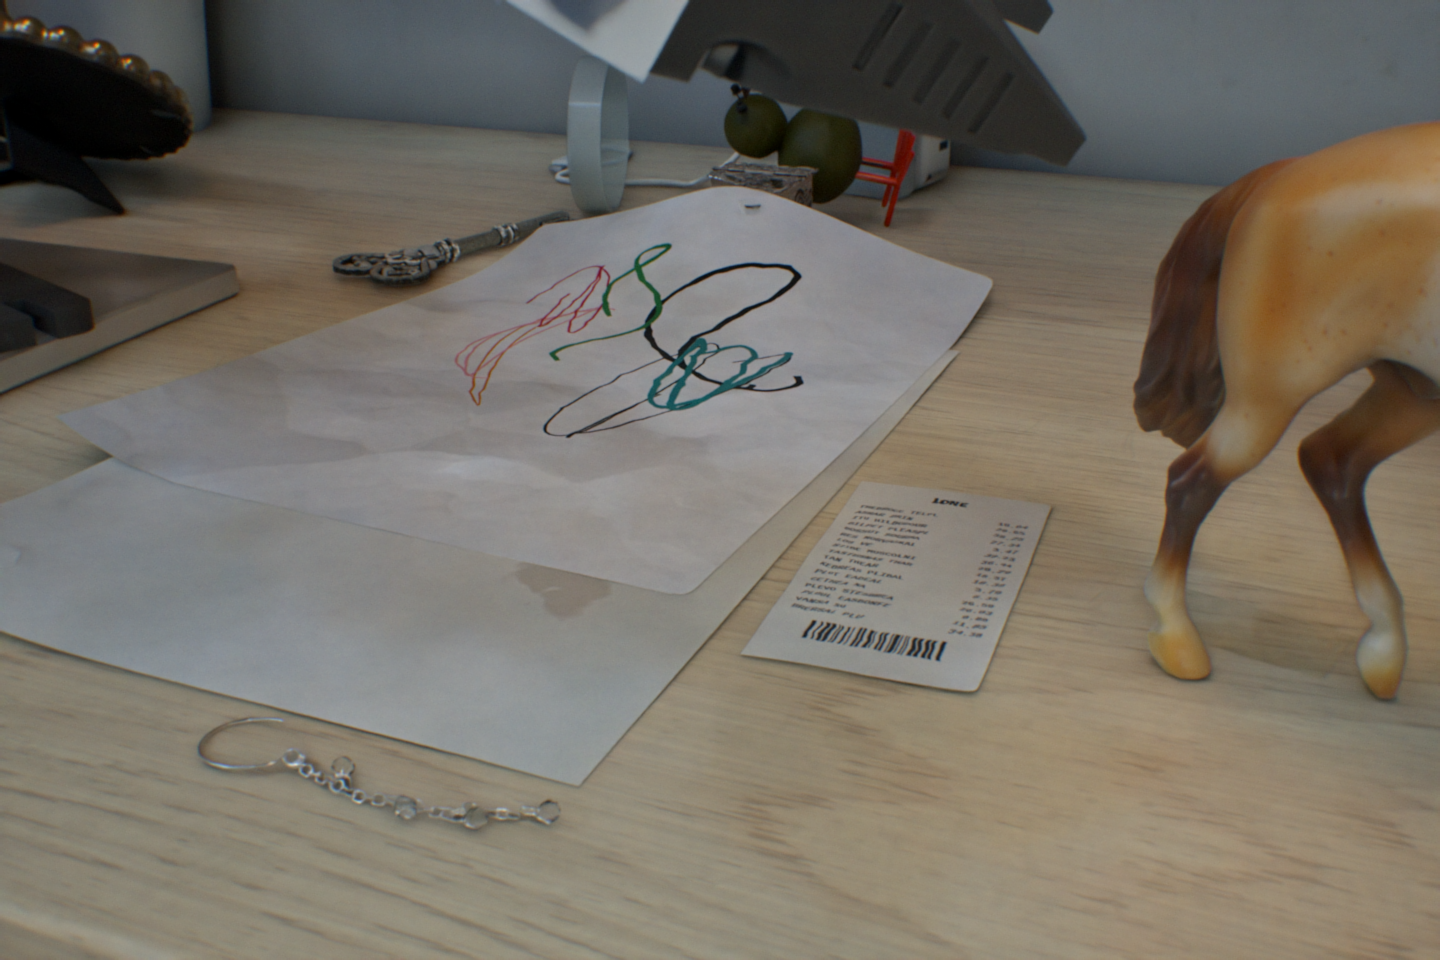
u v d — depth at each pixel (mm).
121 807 309
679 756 324
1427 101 766
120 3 905
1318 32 775
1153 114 820
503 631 372
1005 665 358
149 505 442
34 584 393
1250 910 278
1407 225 273
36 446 487
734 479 455
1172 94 812
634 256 637
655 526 425
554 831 301
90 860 293
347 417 504
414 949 270
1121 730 332
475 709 340
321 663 359
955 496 444
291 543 418
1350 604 384
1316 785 313
